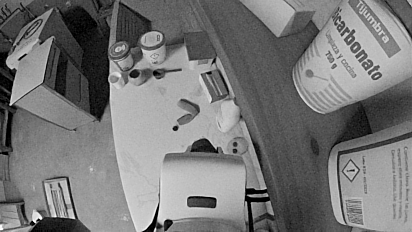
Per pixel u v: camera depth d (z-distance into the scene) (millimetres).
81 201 1141
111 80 601
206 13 169
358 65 69
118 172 1300
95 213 1128
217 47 164
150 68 682
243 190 101
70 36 1311
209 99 640
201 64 643
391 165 51
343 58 79
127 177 525
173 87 662
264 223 539
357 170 83
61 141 1299
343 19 67
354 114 148
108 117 1456
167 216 102
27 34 743
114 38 777
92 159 1300
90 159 1297
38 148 1214
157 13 1175
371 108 144
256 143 133
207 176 101
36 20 806
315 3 182
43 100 734
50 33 919
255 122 129
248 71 145
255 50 156
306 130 131
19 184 989
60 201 1037
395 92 98
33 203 974
